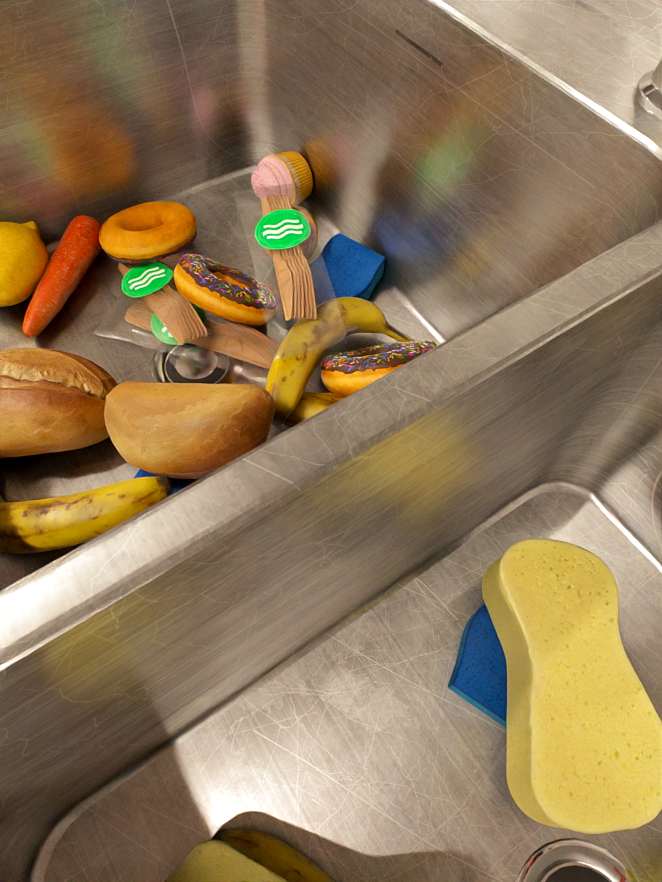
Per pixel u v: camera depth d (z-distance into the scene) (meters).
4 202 0.580
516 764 0.360
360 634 0.443
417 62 0.442
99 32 0.521
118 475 0.505
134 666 0.255
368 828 0.382
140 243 0.573
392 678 0.428
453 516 0.407
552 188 0.393
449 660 0.435
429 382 0.241
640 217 0.343
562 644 0.367
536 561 0.393
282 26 0.568
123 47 0.541
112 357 0.568
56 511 0.425
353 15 0.477
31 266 0.565
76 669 0.221
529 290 0.455
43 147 0.564
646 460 0.436
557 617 0.375
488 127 0.414
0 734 0.224
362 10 0.466
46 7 0.486
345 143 0.571
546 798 0.325
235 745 0.404
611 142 0.343
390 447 0.240
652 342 0.352
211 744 0.405
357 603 0.436
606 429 0.435
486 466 0.357
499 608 0.404
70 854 0.372
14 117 0.531
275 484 0.217
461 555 0.475
